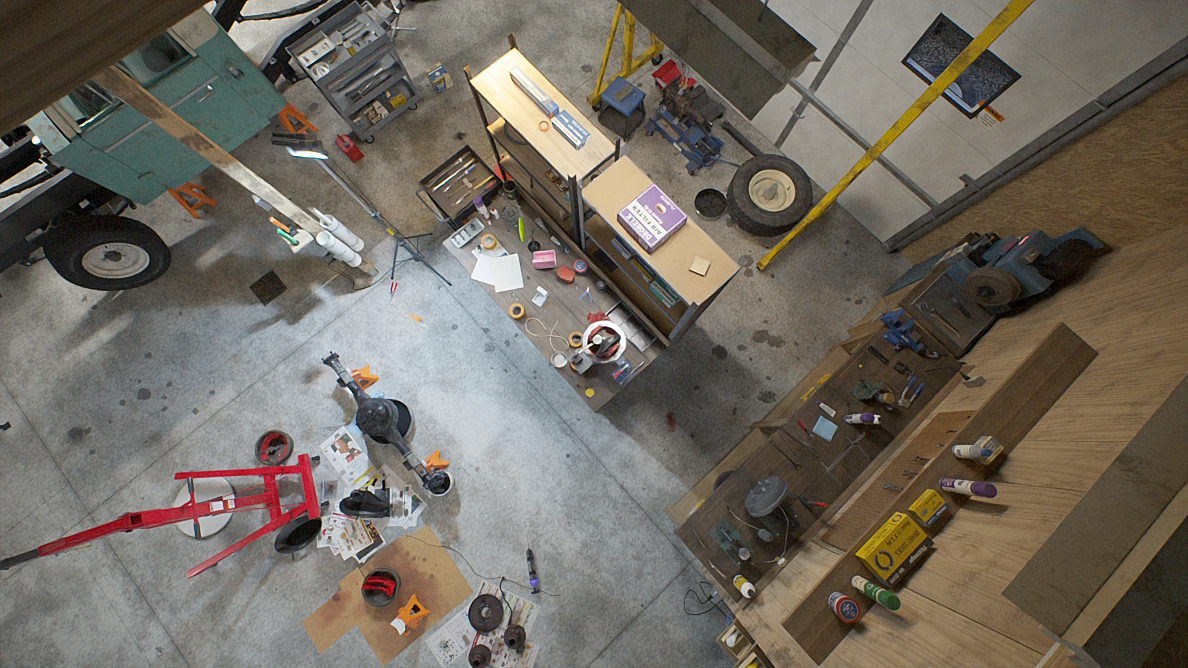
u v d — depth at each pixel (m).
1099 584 0.975
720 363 3.966
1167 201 2.492
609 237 2.844
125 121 2.985
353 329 4.021
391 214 4.241
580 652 3.514
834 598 1.917
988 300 3.001
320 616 3.557
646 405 3.893
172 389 3.912
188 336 4.005
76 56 0.270
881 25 2.941
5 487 3.749
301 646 3.518
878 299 4.085
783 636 2.224
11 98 0.264
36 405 3.883
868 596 1.856
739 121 4.444
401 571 3.623
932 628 1.650
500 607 3.561
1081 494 1.639
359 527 3.689
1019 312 3.110
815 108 3.747
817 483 2.899
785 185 3.743
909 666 1.597
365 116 4.222
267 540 3.671
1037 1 2.312
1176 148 2.324
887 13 2.867
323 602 3.581
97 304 4.062
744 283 4.113
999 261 2.976
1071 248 2.769
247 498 3.281
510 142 2.975
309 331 4.016
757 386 3.927
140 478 3.765
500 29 4.652
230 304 4.064
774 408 3.739
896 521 1.968
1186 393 1.105
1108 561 0.990
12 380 3.925
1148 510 1.012
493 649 3.514
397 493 3.742
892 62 3.044
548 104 2.499
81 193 3.464
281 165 4.340
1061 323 2.200
